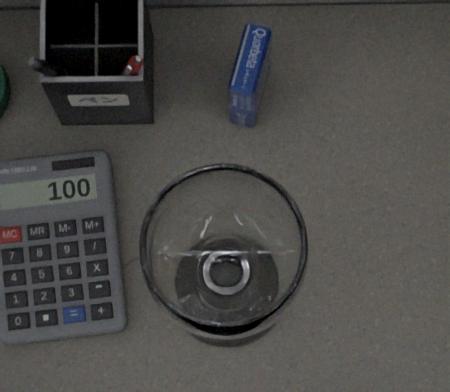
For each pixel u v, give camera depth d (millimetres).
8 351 930
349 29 982
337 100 970
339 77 974
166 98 970
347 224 950
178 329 934
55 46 901
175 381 926
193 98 970
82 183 937
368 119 967
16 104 969
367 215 951
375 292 939
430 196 955
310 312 936
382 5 986
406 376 927
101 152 941
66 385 925
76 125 966
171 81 973
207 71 975
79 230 932
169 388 925
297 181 957
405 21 983
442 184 956
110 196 936
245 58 887
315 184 956
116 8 918
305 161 960
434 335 933
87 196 936
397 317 936
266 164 960
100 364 928
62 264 926
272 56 977
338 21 983
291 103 970
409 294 939
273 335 933
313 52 978
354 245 947
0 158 961
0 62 976
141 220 951
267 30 891
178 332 933
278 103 970
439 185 956
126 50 908
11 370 927
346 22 983
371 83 973
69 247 928
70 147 962
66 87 880
